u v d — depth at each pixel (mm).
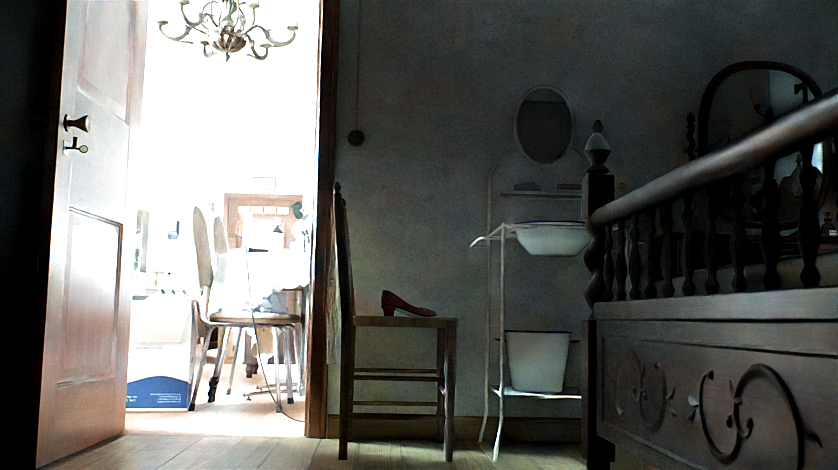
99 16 2685
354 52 3181
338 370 3054
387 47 3188
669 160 3191
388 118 3160
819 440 895
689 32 3248
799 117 935
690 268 1321
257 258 3888
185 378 3721
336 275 2862
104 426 2809
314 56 6433
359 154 3140
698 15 3257
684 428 1296
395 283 3096
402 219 3122
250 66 6727
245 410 3845
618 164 3181
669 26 3247
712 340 1195
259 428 3245
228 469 2373
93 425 2706
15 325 2459
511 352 2801
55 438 2404
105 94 2757
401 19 3202
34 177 2565
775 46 3258
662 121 3206
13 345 2449
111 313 2865
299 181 11334
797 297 940
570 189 3069
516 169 3161
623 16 3243
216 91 7504
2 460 2369
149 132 9269
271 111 8198
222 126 8898
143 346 3691
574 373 3090
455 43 3202
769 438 1012
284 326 4274
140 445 2765
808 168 956
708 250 1229
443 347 2992
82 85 2570
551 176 3164
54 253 2367
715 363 1182
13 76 2404
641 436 1508
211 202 11251
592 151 1901
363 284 3090
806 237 944
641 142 3193
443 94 3179
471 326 3092
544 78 3203
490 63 3200
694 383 1259
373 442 2945
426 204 3132
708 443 1185
